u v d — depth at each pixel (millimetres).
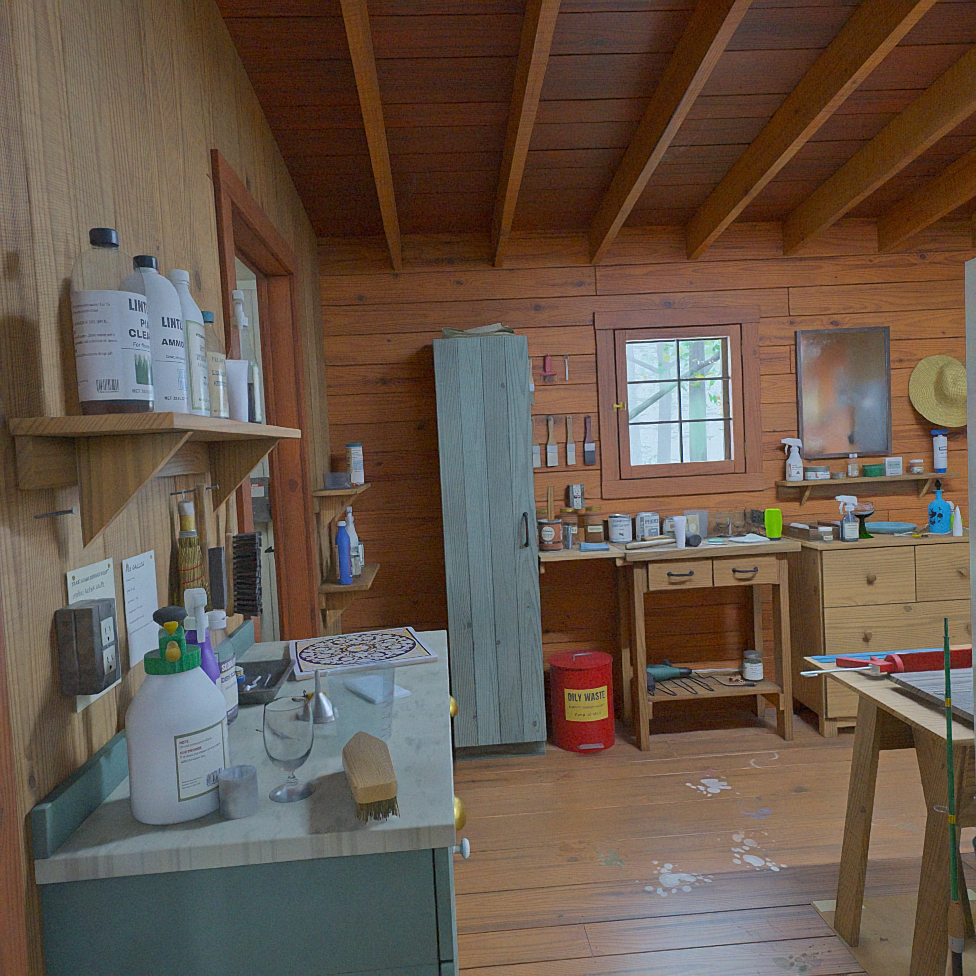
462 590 3227
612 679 3713
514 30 2148
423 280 3562
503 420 3203
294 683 1545
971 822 1674
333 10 2027
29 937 899
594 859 2489
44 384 1001
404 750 1170
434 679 1521
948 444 3765
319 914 941
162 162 1494
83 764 1031
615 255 3615
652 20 2143
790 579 3608
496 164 2919
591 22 2135
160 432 1023
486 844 2616
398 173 2945
